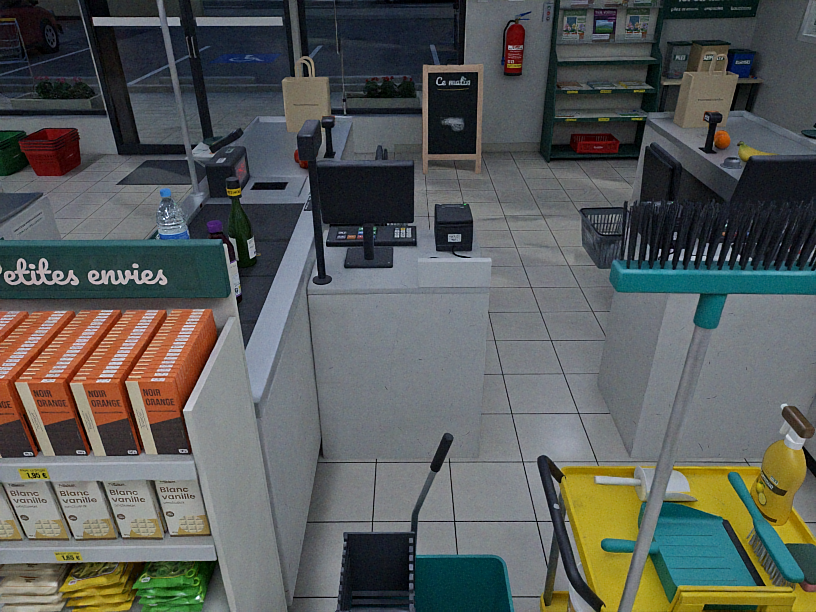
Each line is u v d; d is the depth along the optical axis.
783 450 1.344
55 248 1.193
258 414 1.481
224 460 1.216
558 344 3.246
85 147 6.397
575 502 1.471
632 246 0.788
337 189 2.154
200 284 1.231
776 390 2.339
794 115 5.225
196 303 1.288
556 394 2.880
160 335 1.157
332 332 2.216
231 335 1.268
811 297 2.137
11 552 1.203
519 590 2.003
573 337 3.303
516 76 6.028
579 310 3.550
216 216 2.557
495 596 1.736
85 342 1.140
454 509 2.292
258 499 1.488
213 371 1.150
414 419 2.419
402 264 2.283
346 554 1.561
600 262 4.085
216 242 1.196
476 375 2.310
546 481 1.395
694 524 1.411
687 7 5.708
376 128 6.283
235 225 2.057
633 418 2.474
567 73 5.993
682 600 1.105
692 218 0.789
